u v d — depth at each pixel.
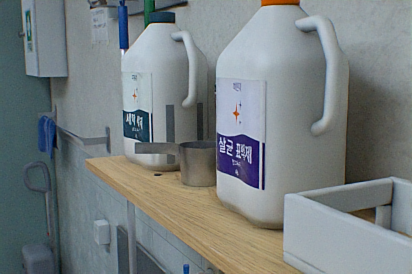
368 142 0.653
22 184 2.577
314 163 0.571
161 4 1.178
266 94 0.553
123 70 0.933
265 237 0.560
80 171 2.132
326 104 0.533
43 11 2.105
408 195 0.519
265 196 0.572
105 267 1.897
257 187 0.577
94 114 1.852
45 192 2.407
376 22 0.624
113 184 0.835
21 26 2.464
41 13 2.102
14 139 2.527
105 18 1.628
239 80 0.603
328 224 0.428
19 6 2.447
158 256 1.380
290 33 0.565
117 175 0.859
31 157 2.578
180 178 0.834
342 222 0.412
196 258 1.159
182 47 0.874
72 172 2.276
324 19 0.534
